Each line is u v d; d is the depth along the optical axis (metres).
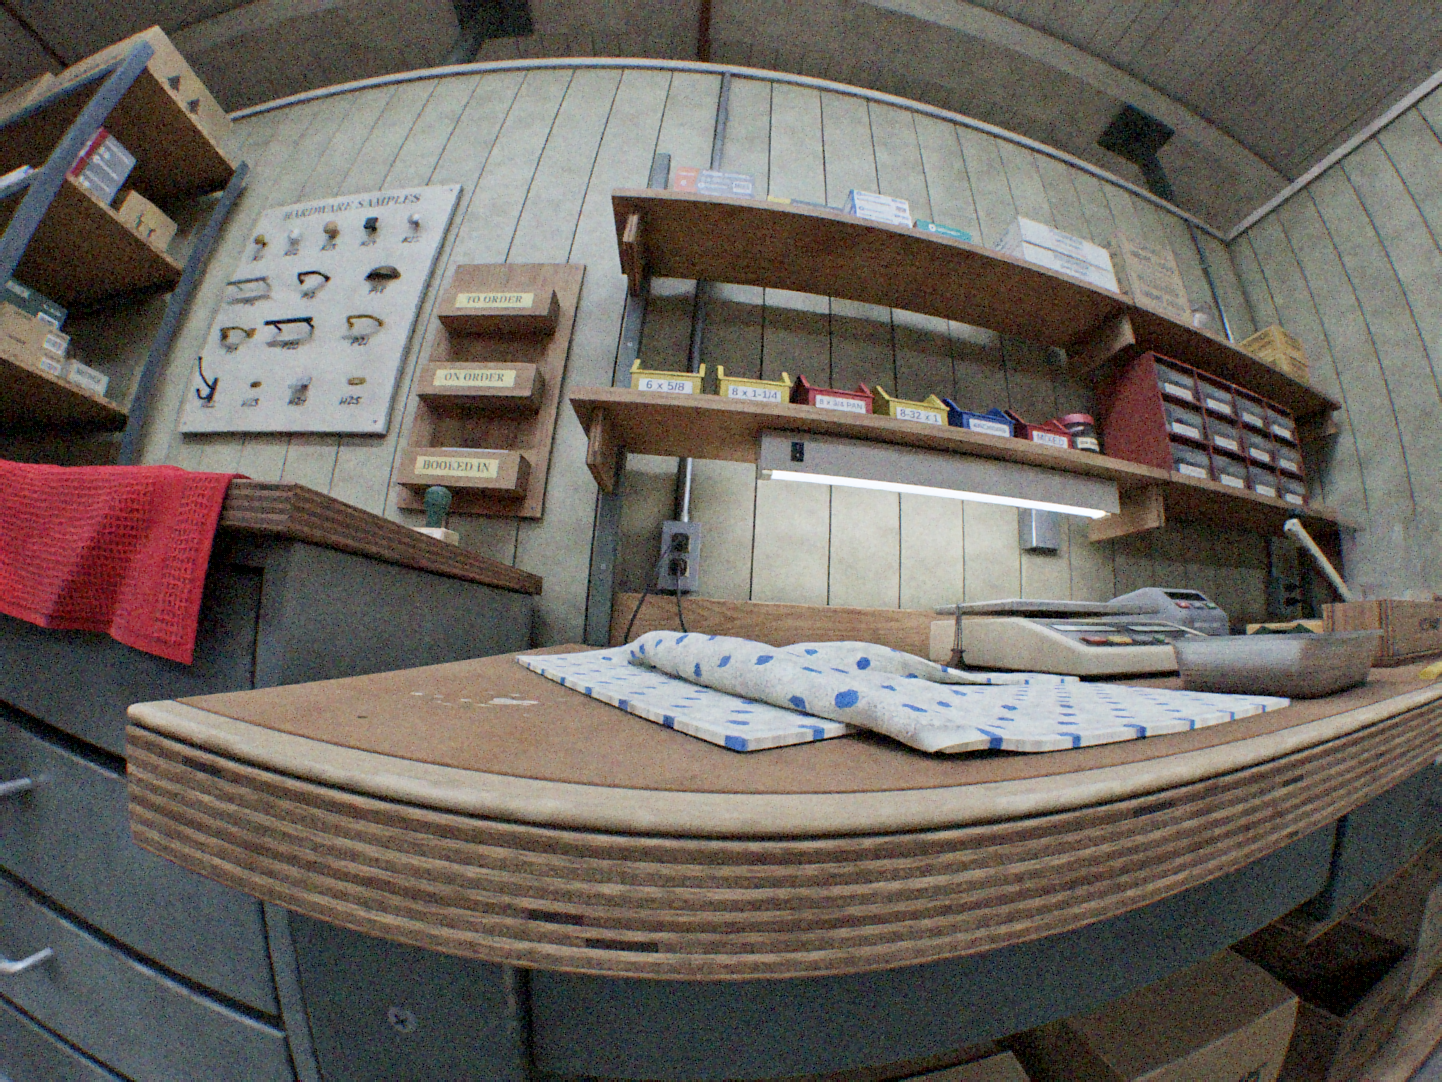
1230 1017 0.320
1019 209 1.074
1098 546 0.936
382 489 0.806
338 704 0.152
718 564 0.848
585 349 0.884
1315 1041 0.279
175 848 0.083
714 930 0.098
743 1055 0.134
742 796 0.117
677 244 0.792
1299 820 0.118
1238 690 0.243
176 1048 0.160
